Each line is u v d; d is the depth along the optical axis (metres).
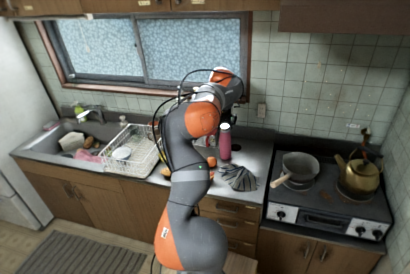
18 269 1.840
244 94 1.558
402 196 1.111
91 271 1.806
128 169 1.449
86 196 1.734
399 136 1.223
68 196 1.745
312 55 1.258
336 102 1.364
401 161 1.167
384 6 0.599
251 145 1.608
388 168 1.297
